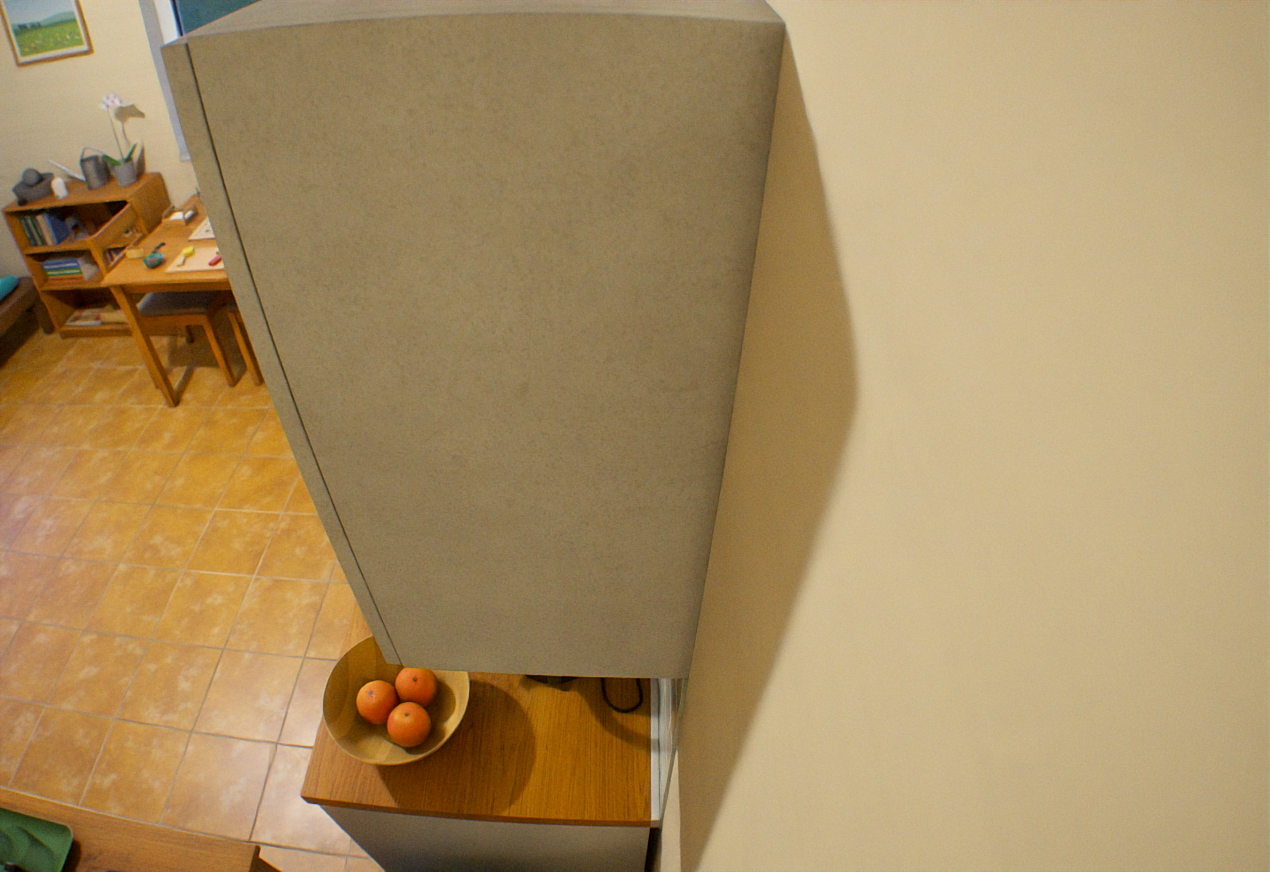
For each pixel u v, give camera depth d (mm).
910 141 168
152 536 2503
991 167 127
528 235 388
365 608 644
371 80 325
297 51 312
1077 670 96
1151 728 78
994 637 123
